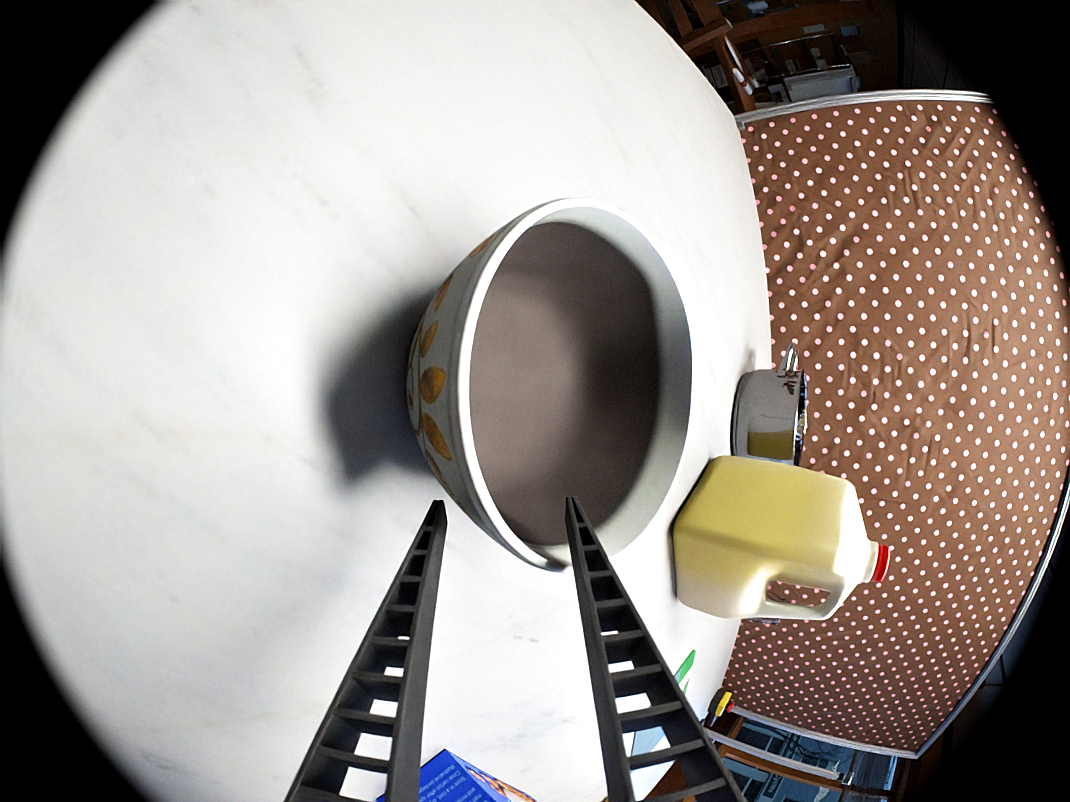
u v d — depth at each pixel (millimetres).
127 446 81
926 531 480
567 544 151
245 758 93
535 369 208
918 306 456
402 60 137
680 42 704
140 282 80
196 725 81
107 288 69
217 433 108
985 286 315
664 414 199
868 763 732
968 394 390
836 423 648
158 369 90
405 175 153
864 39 1164
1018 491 279
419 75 146
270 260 117
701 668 638
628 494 186
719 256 457
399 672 164
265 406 122
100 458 72
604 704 68
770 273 701
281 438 127
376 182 143
